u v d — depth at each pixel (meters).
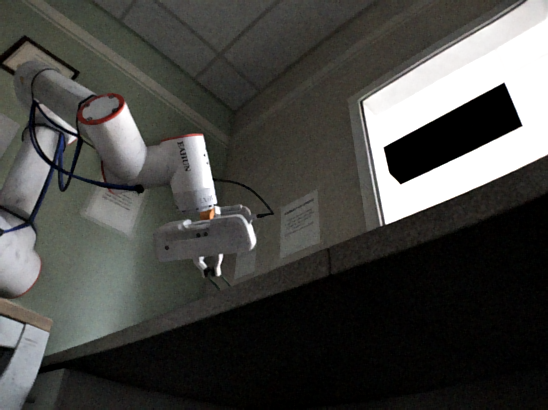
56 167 0.613
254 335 0.485
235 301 0.411
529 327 0.457
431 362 0.589
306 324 0.443
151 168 0.632
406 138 2.783
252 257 1.620
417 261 0.305
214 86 2.462
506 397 0.705
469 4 1.397
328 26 2.095
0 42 1.440
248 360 0.597
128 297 1.467
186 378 0.748
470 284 0.340
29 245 0.630
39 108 0.663
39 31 1.609
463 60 1.405
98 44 1.890
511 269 0.315
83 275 1.361
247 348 0.538
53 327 1.190
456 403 0.774
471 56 1.385
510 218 0.251
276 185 1.773
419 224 0.290
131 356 0.617
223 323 0.450
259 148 2.096
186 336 0.500
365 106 1.606
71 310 1.269
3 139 1.222
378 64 1.659
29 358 0.352
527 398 0.681
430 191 3.282
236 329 0.467
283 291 0.366
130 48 2.080
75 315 1.273
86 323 1.292
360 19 1.998
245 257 1.658
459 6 1.438
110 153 0.579
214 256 0.691
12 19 1.529
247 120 2.418
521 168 0.248
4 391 0.326
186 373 0.705
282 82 2.316
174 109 2.162
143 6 2.006
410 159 2.966
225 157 2.348
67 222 1.396
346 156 1.500
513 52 2.106
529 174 0.241
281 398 0.916
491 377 0.742
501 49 2.101
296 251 1.427
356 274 0.329
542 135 2.646
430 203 3.424
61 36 1.704
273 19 2.073
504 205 0.246
